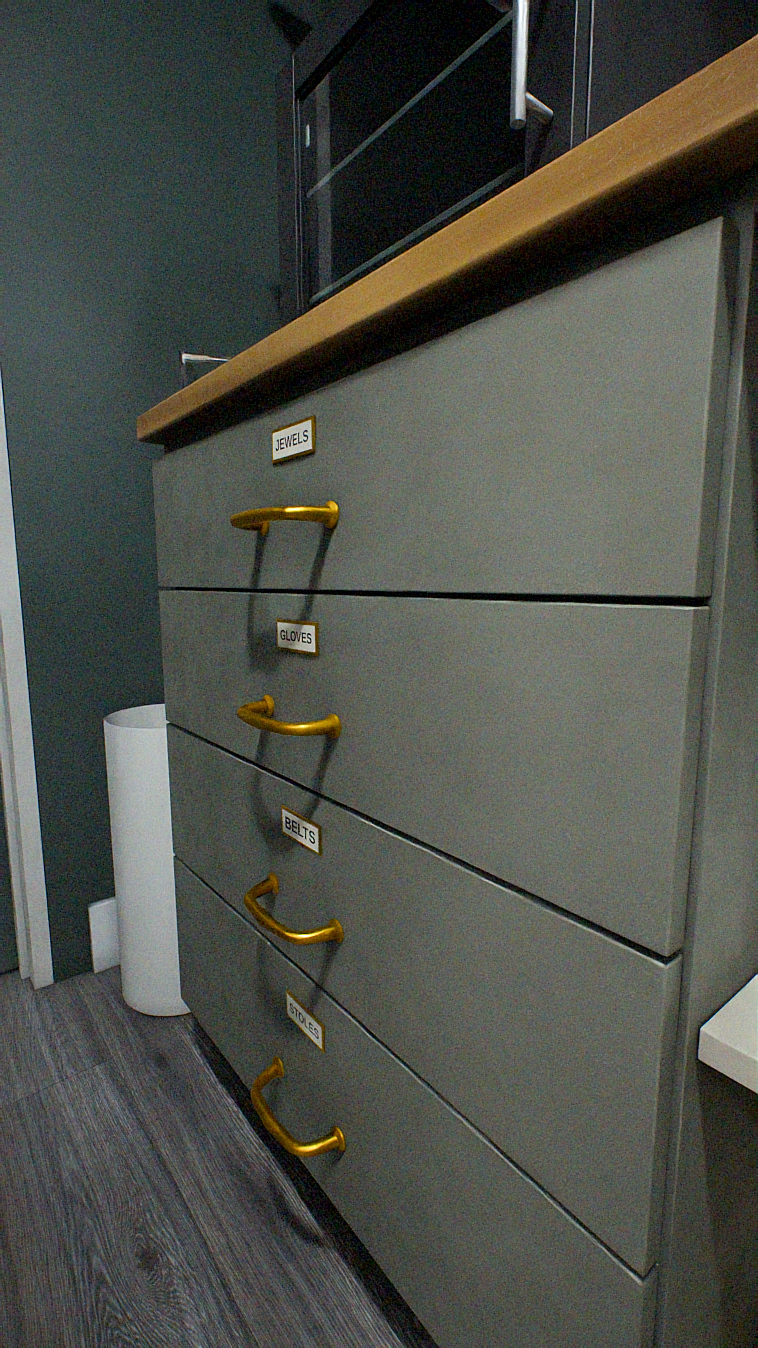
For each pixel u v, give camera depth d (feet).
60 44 3.110
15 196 3.069
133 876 3.236
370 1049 1.705
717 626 0.952
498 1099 1.336
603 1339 1.178
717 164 0.852
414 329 1.396
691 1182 1.140
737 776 1.054
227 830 2.316
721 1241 1.283
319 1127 1.977
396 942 1.567
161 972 3.292
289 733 1.644
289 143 2.597
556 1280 1.256
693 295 0.878
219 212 3.690
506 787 1.235
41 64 3.072
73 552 3.415
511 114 1.590
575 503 1.055
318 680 1.733
